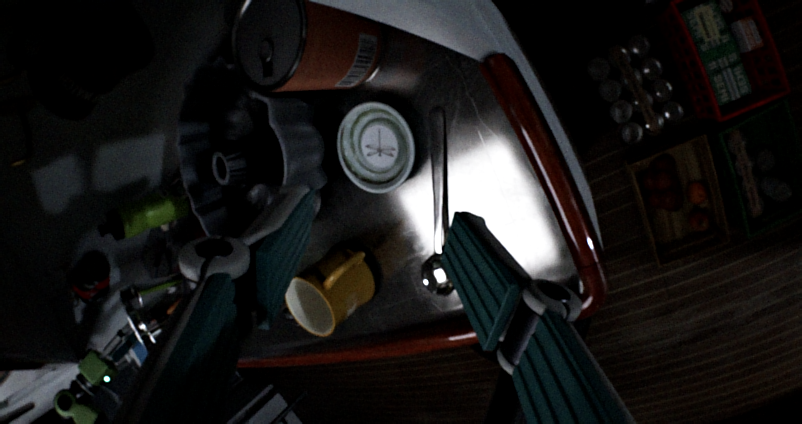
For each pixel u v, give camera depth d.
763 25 0.469
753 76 0.630
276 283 0.082
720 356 0.952
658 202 0.883
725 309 0.903
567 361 0.059
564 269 0.300
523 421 0.679
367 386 2.090
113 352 0.523
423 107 0.311
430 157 0.327
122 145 0.392
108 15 0.162
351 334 0.488
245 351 0.738
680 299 0.993
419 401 1.891
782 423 0.813
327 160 0.390
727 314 0.903
